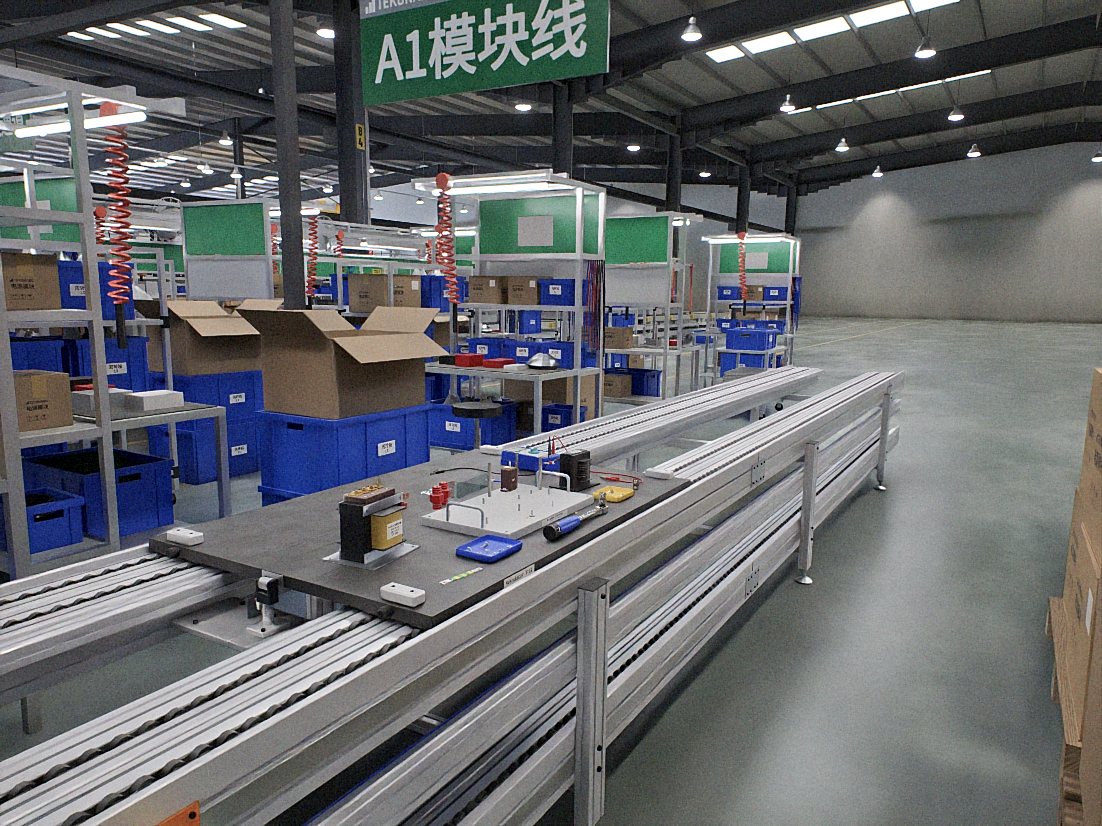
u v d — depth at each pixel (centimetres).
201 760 97.5
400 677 127.3
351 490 218.8
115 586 157.7
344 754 118.1
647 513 207.1
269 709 112.2
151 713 111.4
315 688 118.1
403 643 134.0
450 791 162.1
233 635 153.8
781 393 545.8
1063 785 196.8
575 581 175.6
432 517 187.1
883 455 530.8
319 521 189.7
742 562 301.9
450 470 244.4
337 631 137.1
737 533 277.0
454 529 182.9
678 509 226.0
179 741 104.7
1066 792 193.0
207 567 168.2
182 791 95.1
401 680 128.6
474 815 154.9
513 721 158.7
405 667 128.1
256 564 160.1
